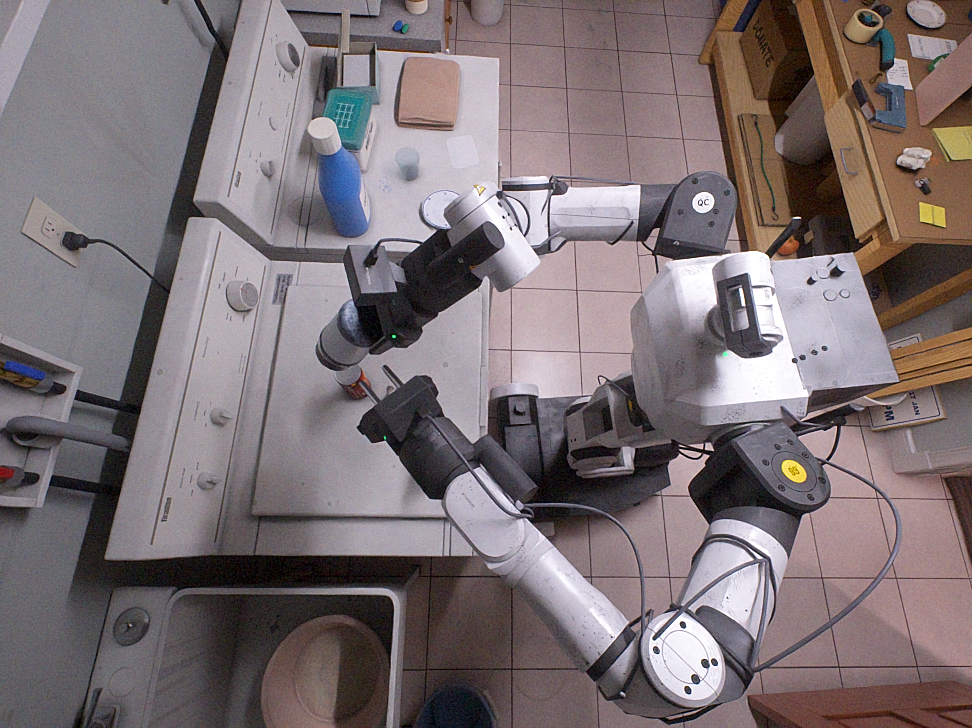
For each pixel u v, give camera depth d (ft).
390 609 4.181
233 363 3.416
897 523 1.493
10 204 2.482
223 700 3.844
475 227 1.794
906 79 5.214
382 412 1.811
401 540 3.276
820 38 5.830
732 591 1.669
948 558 6.408
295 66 4.209
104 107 3.092
